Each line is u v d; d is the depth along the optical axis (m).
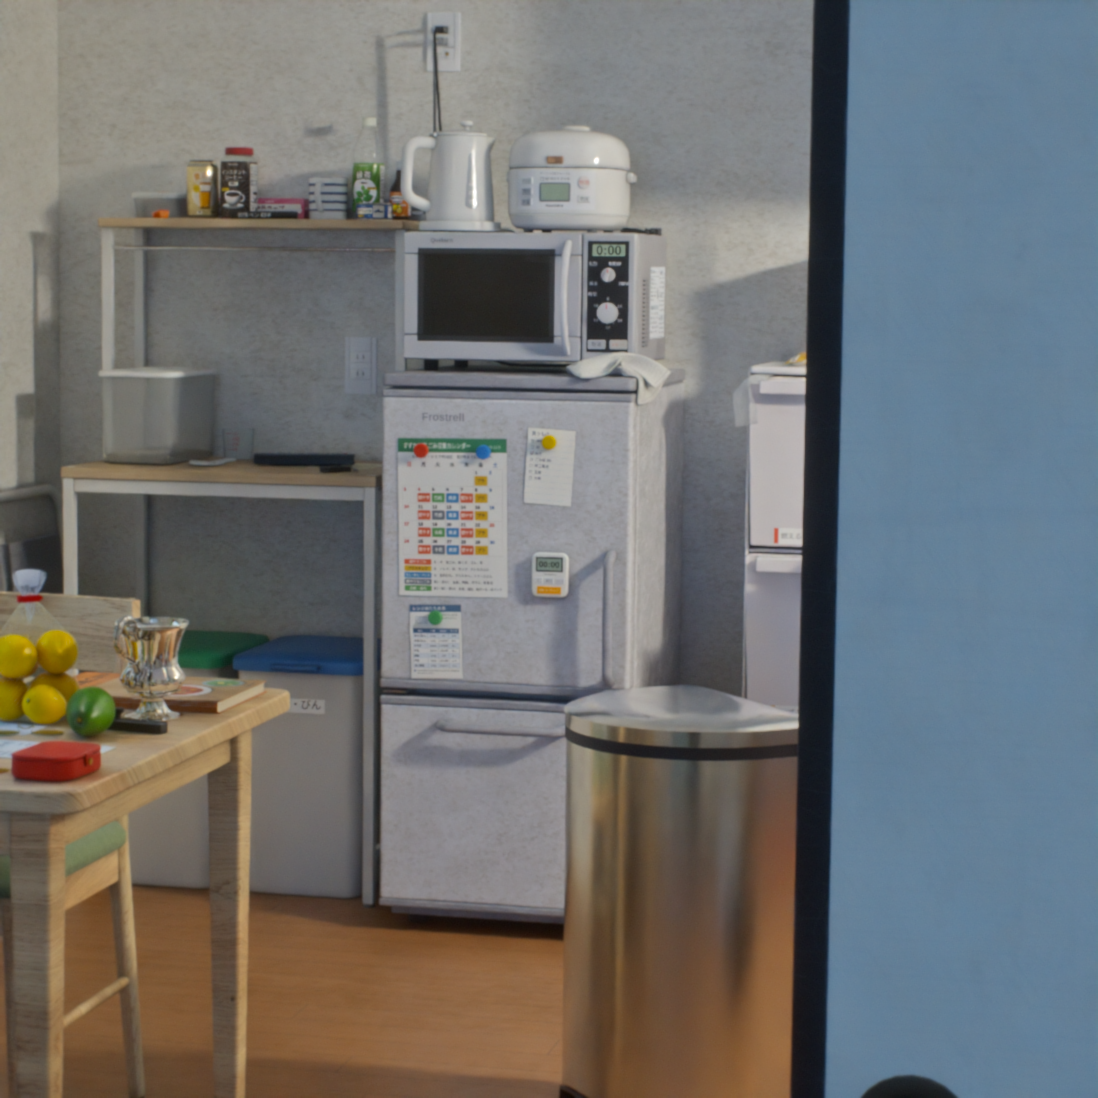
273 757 5.373
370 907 5.305
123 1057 4.279
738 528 5.493
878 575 1.330
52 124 5.708
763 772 3.694
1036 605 1.314
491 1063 4.270
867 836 1.343
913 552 1.325
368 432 5.649
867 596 1.332
